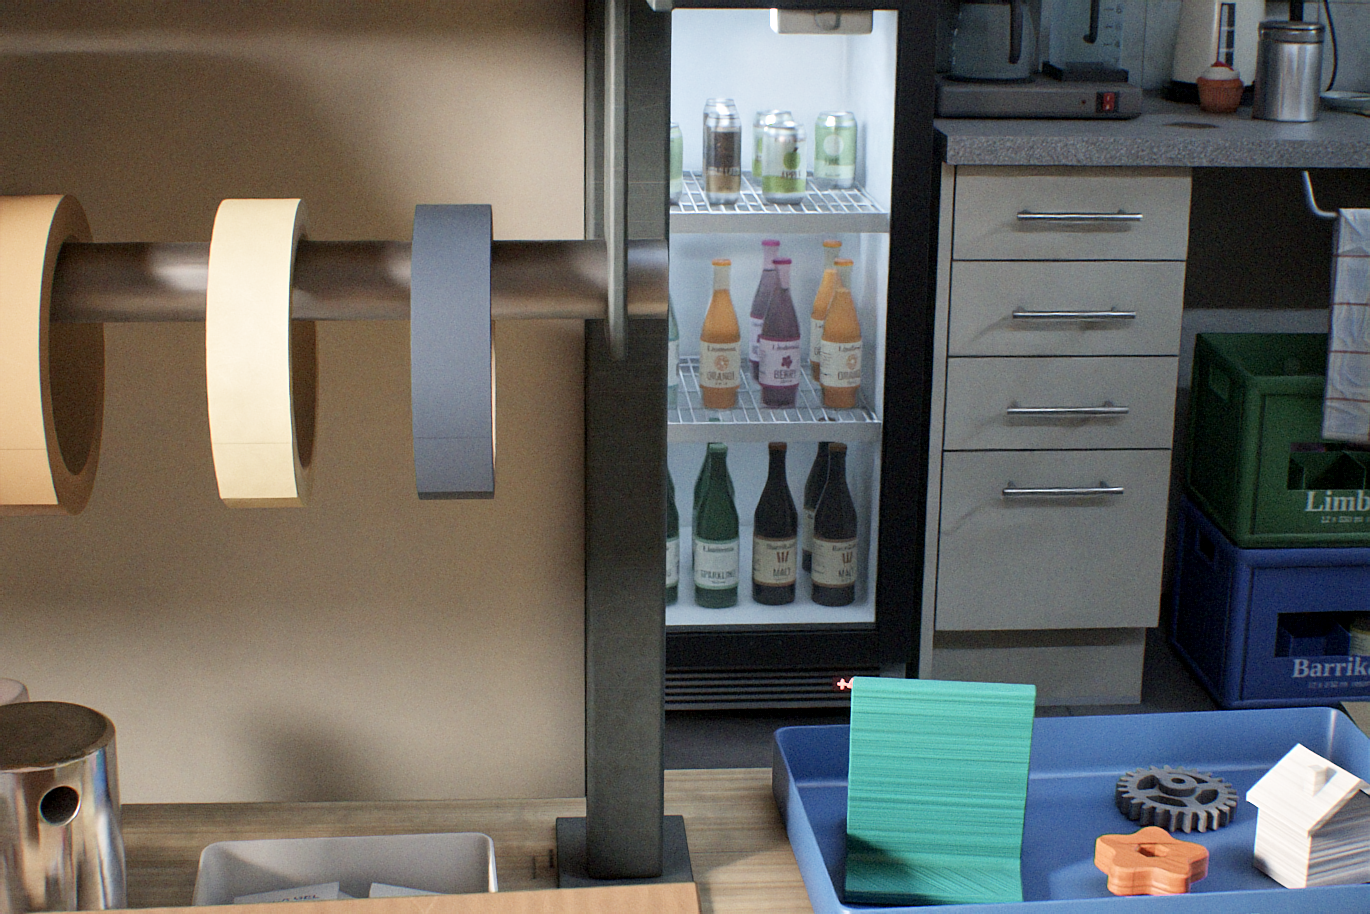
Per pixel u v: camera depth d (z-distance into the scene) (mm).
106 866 711
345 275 667
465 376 643
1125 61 3594
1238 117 3280
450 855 825
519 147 792
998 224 3095
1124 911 789
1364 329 3067
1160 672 3520
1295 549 3279
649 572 819
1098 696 3386
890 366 3108
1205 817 899
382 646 843
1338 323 3068
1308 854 838
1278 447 3237
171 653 838
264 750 852
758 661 3223
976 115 3193
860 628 3224
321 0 772
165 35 771
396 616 840
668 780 956
